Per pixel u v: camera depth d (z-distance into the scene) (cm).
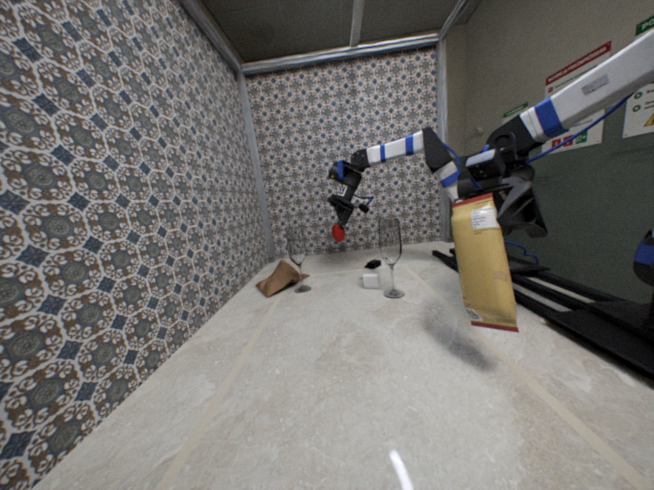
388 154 71.3
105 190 36.2
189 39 65.0
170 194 50.4
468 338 39.6
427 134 63.9
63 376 28.3
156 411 32.6
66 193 30.9
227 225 74.6
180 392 35.6
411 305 53.4
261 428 28.1
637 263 30.0
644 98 117.7
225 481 23.0
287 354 41.4
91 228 33.5
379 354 38.4
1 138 25.3
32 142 27.9
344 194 78.5
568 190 162.7
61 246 29.6
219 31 218.2
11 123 26.3
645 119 118.2
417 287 62.8
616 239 137.2
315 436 26.3
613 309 37.1
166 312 45.5
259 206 107.9
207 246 62.1
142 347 39.4
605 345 31.3
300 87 100.7
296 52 270.6
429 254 92.4
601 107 31.2
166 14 56.2
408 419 26.9
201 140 65.2
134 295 39.0
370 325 47.3
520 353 34.8
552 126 33.9
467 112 273.1
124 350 36.2
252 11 207.2
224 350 45.0
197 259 57.1
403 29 254.6
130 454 26.9
